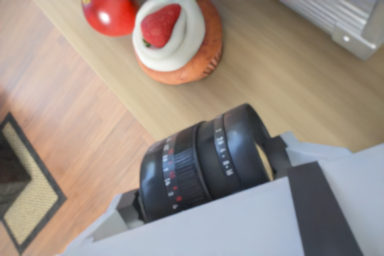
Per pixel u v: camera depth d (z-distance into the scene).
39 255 1.427
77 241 0.114
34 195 1.460
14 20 1.616
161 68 0.204
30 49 1.546
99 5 0.233
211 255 0.066
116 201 0.136
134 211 0.128
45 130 1.461
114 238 0.091
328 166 0.078
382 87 0.197
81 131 1.360
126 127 1.253
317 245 0.051
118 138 1.267
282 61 0.225
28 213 1.470
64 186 1.384
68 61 1.422
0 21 1.669
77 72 1.393
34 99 1.509
